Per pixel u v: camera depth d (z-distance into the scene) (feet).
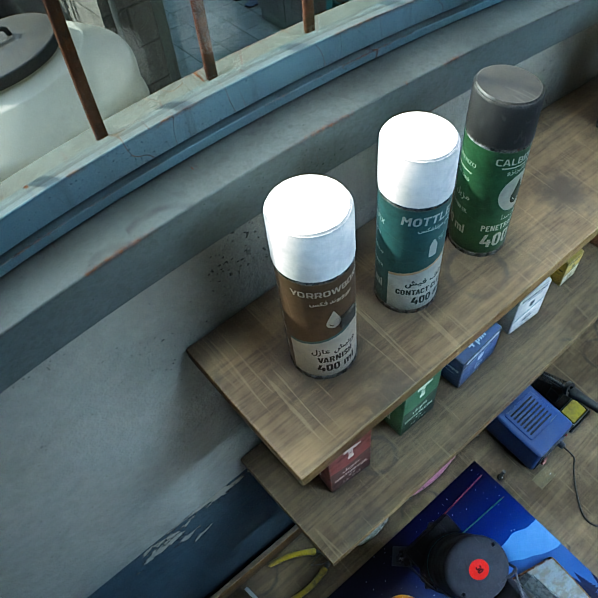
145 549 2.691
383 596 3.968
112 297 1.497
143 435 2.058
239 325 1.932
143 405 1.940
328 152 1.724
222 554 3.513
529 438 4.198
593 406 4.309
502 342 3.084
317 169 1.744
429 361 1.884
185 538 2.943
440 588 3.003
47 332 1.405
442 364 1.901
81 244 1.425
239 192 1.577
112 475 2.078
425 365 1.877
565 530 4.204
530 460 4.281
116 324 1.593
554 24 2.074
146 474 2.250
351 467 2.594
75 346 1.530
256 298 2.002
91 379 1.664
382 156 1.463
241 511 3.252
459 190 1.903
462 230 2.014
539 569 3.940
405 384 1.844
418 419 2.854
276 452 1.735
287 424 1.773
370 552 4.112
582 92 2.585
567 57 2.354
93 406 1.750
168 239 1.506
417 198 1.511
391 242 1.693
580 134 2.434
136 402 1.900
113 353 1.663
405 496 2.689
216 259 1.719
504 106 1.538
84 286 1.400
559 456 4.475
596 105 2.542
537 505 4.291
